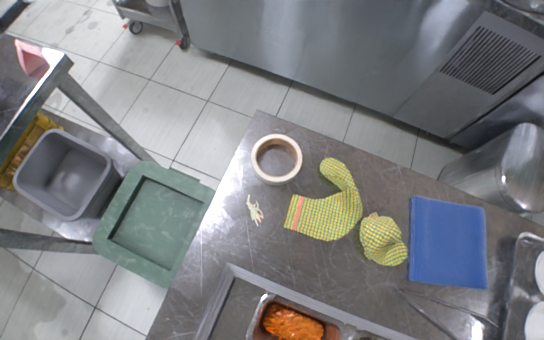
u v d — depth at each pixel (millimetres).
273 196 469
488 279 426
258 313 467
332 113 1504
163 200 865
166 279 759
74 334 1096
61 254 1211
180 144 1418
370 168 491
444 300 415
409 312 409
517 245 422
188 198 869
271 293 480
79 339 1091
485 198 963
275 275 426
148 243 818
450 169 1292
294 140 505
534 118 968
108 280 1184
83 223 1052
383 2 856
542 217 1327
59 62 563
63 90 634
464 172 1129
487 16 735
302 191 473
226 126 1460
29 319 1103
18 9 1799
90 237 1035
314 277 426
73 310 1130
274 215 458
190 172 1368
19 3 1800
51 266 1190
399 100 1244
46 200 974
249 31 1235
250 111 1494
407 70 1069
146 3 1473
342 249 441
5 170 957
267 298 476
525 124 947
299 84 1563
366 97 1324
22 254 1201
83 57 1605
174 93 1523
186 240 798
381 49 1033
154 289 1178
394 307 412
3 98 525
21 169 969
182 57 1612
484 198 967
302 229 447
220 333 457
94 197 952
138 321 1130
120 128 894
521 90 896
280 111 1499
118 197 836
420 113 1259
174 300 409
